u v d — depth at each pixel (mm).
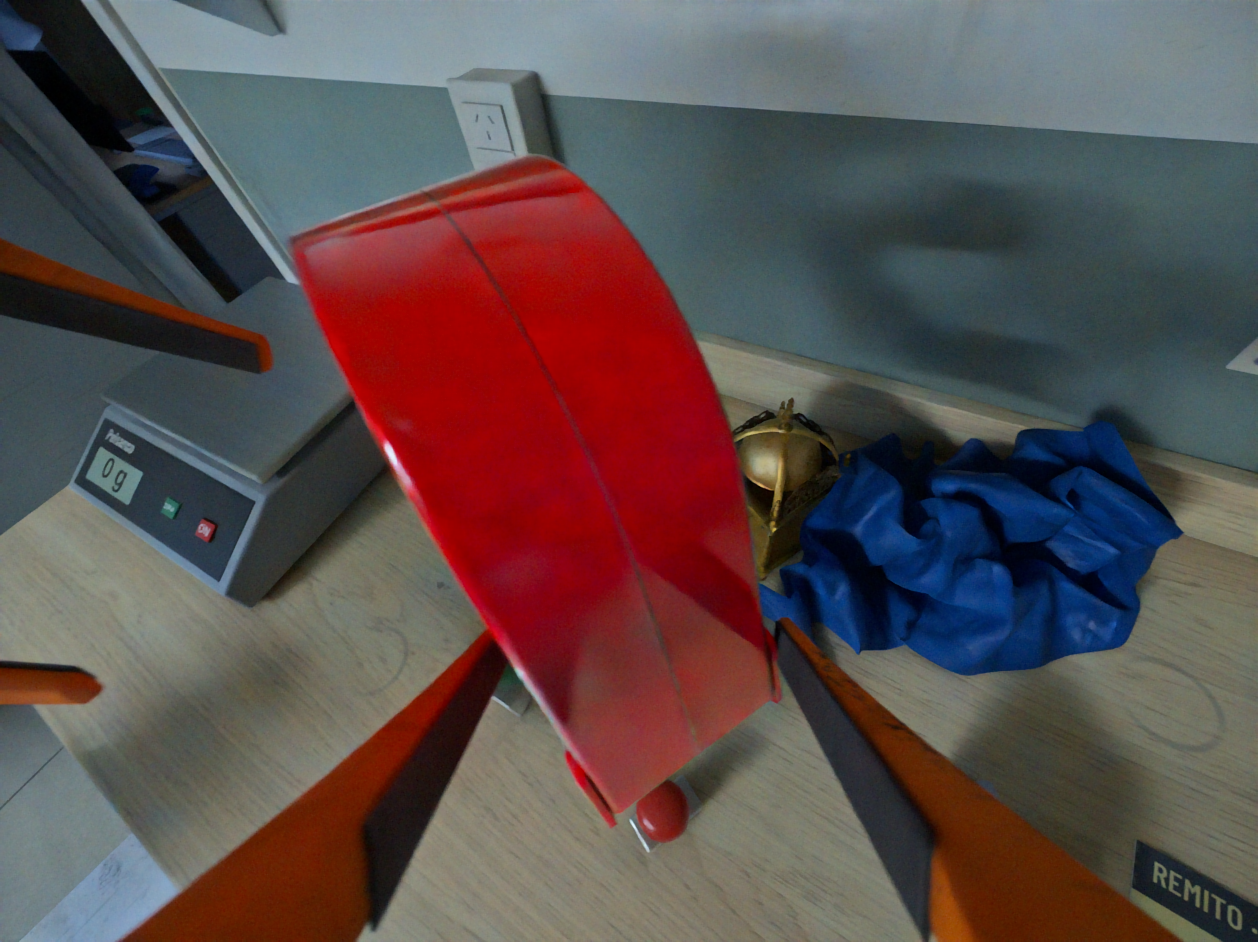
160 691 452
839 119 345
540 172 98
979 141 316
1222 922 289
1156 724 348
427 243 86
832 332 470
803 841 334
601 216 90
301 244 89
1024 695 368
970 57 292
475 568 78
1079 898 54
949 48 293
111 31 669
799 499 364
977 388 438
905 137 334
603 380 83
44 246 1383
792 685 122
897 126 331
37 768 1333
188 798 396
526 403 79
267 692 439
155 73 705
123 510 519
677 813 284
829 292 442
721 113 379
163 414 519
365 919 68
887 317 432
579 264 86
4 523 1540
